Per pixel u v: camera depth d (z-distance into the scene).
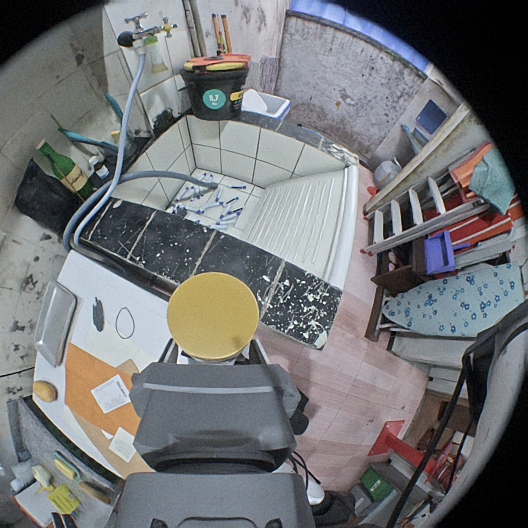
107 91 0.218
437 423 0.809
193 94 0.313
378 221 1.049
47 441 0.309
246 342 0.158
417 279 0.761
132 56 0.119
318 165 0.448
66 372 0.367
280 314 0.330
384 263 1.070
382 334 1.128
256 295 0.337
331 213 0.398
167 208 0.713
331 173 0.438
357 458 0.954
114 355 0.373
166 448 0.061
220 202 0.690
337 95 0.723
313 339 0.320
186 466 0.056
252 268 0.344
